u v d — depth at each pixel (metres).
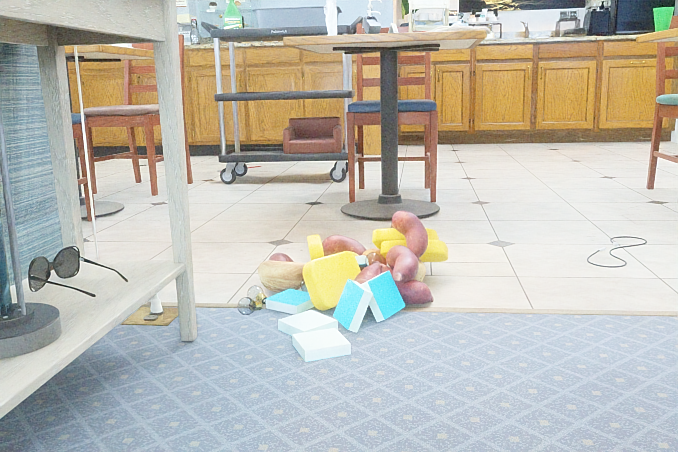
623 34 5.726
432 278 1.906
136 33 1.191
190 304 1.458
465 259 2.099
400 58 3.379
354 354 1.386
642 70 5.502
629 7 5.500
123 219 2.897
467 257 2.122
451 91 5.740
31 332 0.960
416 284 1.652
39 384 0.887
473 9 5.945
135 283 1.296
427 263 2.064
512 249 2.207
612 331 1.472
